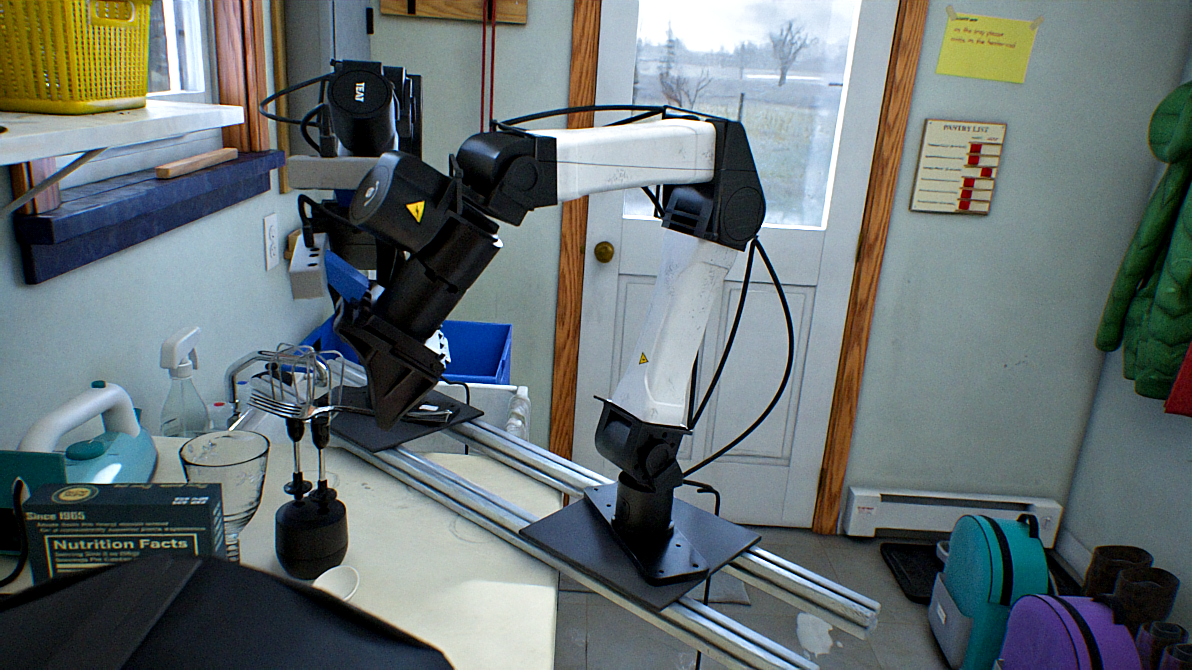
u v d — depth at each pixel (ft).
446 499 3.482
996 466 9.571
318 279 2.210
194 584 1.300
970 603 7.412
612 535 3.132
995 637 7.232
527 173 2.312
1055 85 8.319
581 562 2.958
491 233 2.375
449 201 2.257
